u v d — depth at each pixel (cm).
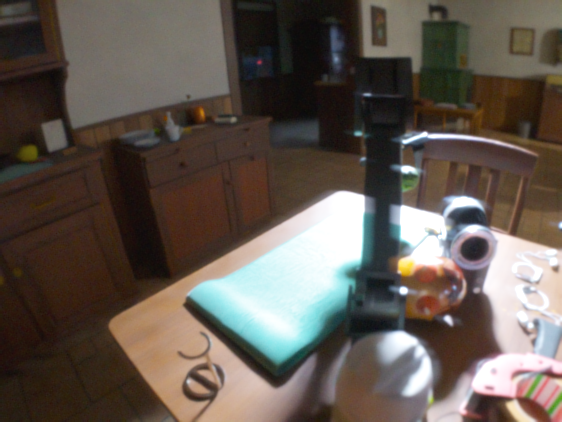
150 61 184.4
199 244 197.1
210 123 209.6
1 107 129.8
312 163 381.3
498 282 56.5
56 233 126.6
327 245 74.8
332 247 73.8
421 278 45.7
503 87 465.6
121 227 200.5
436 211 245.3
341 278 63.1
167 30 185.5
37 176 114.1
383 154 42.5
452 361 42.5
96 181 136.8
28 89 137.2
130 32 169.3
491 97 487.5
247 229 223.2
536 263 59.6
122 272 155.4
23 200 113.5
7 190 107.2
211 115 228.5
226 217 207.6
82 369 131.3
